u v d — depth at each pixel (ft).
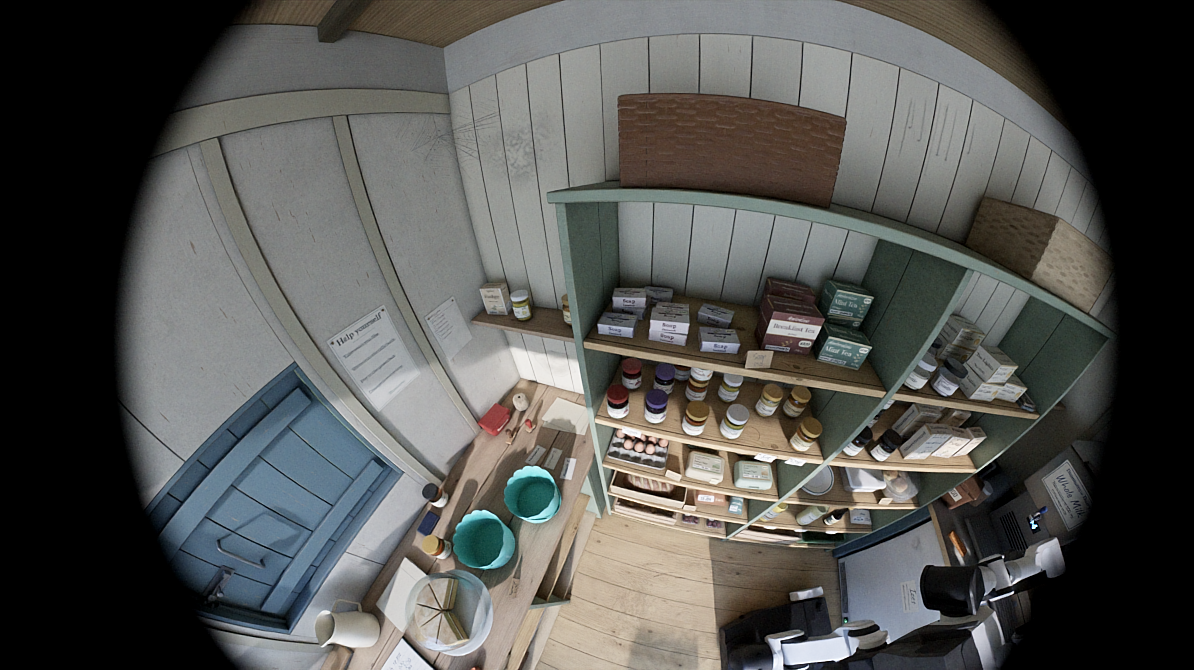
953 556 1.245
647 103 0.968
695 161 1.100
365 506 1.839
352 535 1.555
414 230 2.114
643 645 2.870
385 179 1.651
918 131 0.959
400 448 2.228
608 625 3.187
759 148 0.983
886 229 0.851
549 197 1.338
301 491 1.224
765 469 2.838
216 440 0.613
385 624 1.302
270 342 1.008
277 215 0.899
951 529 1.505
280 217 0.924
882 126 1.086
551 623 2.981
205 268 0.504
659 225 2.237
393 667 0.964
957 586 0.604
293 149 0.838
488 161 2.279
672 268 2.454
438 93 1.775
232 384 0.735
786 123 0.872
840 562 3.337
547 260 2.848
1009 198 0.735
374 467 1.990
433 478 2.684
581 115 1.810
